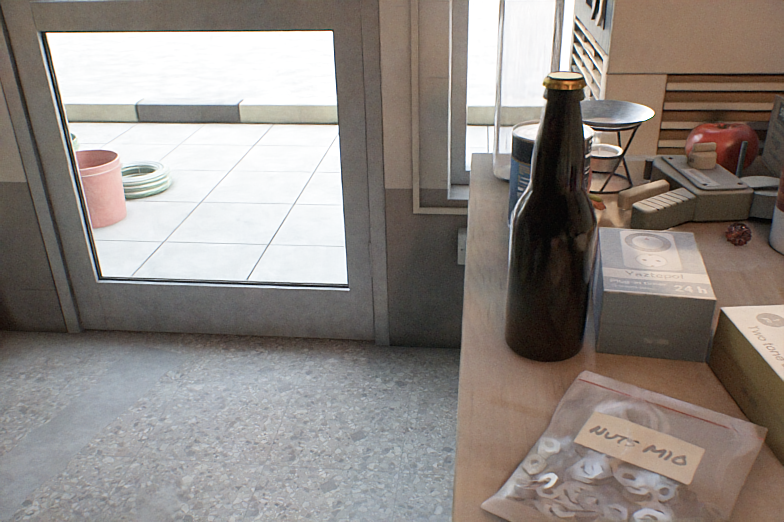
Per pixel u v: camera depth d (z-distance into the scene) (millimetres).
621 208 855
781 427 483
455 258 1896
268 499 1527
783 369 489
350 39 1688
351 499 1522
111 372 1957
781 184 751
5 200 1962
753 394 519
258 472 1600
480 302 689
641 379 574
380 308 1993
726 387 559
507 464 491
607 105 967
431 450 1652
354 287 1985
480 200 923
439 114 1729
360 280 1973
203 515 1491
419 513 1483
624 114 950
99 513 1502
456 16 1725
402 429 1720
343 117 1773
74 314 2113
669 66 1091
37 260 2038
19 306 2117
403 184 1819
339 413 1779
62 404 1836
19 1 1730
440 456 1633
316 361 1983
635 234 677
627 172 954
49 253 2027
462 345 625
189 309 2077
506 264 759
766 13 1045
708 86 1098
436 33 1646
